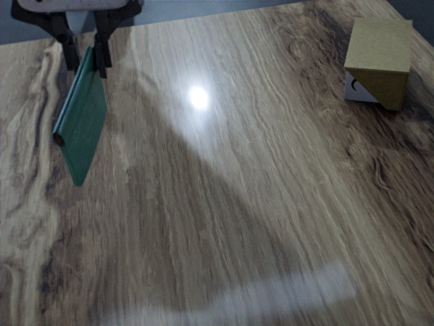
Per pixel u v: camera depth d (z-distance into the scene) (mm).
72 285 466
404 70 600
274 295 454
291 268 475
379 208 529
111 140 622
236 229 512
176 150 606
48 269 480
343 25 831
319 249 491
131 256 490
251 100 679
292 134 623
